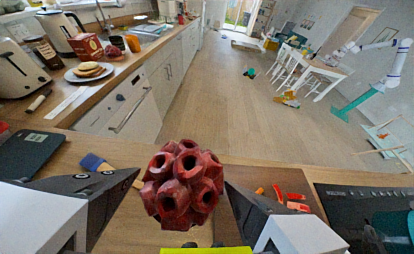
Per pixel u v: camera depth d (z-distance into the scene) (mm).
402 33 1832
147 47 825
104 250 183
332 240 51
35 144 261
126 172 81
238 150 1360
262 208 69
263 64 3541
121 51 642
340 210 273
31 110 330
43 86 405
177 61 1525
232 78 2566
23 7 463
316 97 2394
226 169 299
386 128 2054
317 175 339
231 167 305
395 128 1918
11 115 316
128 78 629
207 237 217
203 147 1320
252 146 1426
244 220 77
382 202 297
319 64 1935
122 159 291
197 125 1522
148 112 937
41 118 328
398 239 231
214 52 3591
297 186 294
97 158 283
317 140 1664
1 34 410
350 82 2851
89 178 59
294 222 58
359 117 2349
